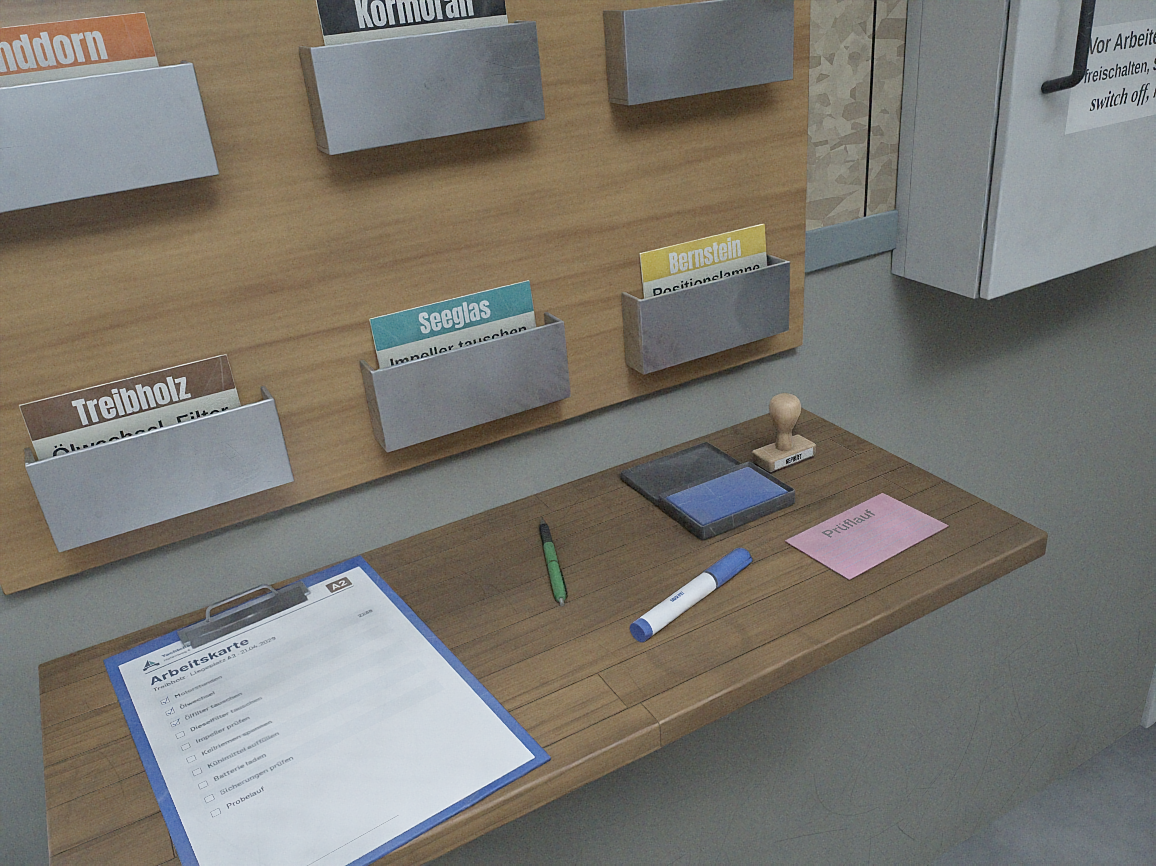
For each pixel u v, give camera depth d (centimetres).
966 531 84.2
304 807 61.5
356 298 78.6
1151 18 96.0
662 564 83.4
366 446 83.9
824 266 104.0
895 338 114.9
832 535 84.9
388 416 80.1
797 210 98.3
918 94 99.3
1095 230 104.0
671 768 123.6
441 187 78.7
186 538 78.8
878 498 89.8
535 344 84.7
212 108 68.1
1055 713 173.5
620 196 87.4
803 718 134.2
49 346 68.4
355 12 70.2
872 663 137.7
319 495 83.3
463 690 70.3
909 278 107.8
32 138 60.5
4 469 69.9
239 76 68.2
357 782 63.1
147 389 72.7
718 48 82.9
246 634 78.4
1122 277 134.0
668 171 89.0
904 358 117.0
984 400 128.2
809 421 105.6
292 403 79.1
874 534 84.5
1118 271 133.0
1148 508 162.7
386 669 73.1
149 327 71.4
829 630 73.7
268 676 73.4
